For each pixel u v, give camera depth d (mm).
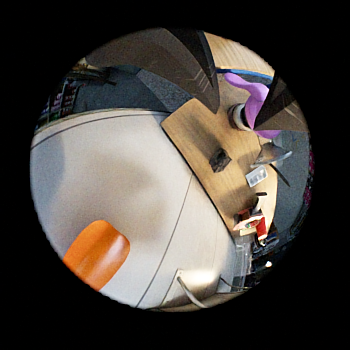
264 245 243
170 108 889
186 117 238
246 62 71
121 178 125
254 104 65
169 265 106
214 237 270
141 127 213
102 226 58
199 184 342
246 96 145
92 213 74
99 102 1073
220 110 197
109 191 103
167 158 245
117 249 57
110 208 95
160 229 136
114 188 111
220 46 67
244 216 304
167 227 149
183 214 198
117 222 93
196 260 153
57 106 682
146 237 111
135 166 155
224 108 190
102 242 52
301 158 395
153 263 92
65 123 65
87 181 83
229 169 267
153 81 758
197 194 295
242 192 285
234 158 245
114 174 119
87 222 64
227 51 72
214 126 225
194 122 238
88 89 958
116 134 146
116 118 157
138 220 117
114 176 118
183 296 64
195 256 159
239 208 323
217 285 136
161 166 212
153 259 96
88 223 64
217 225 333
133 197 128
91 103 1124
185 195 238
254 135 189
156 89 807
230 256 343
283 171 666
